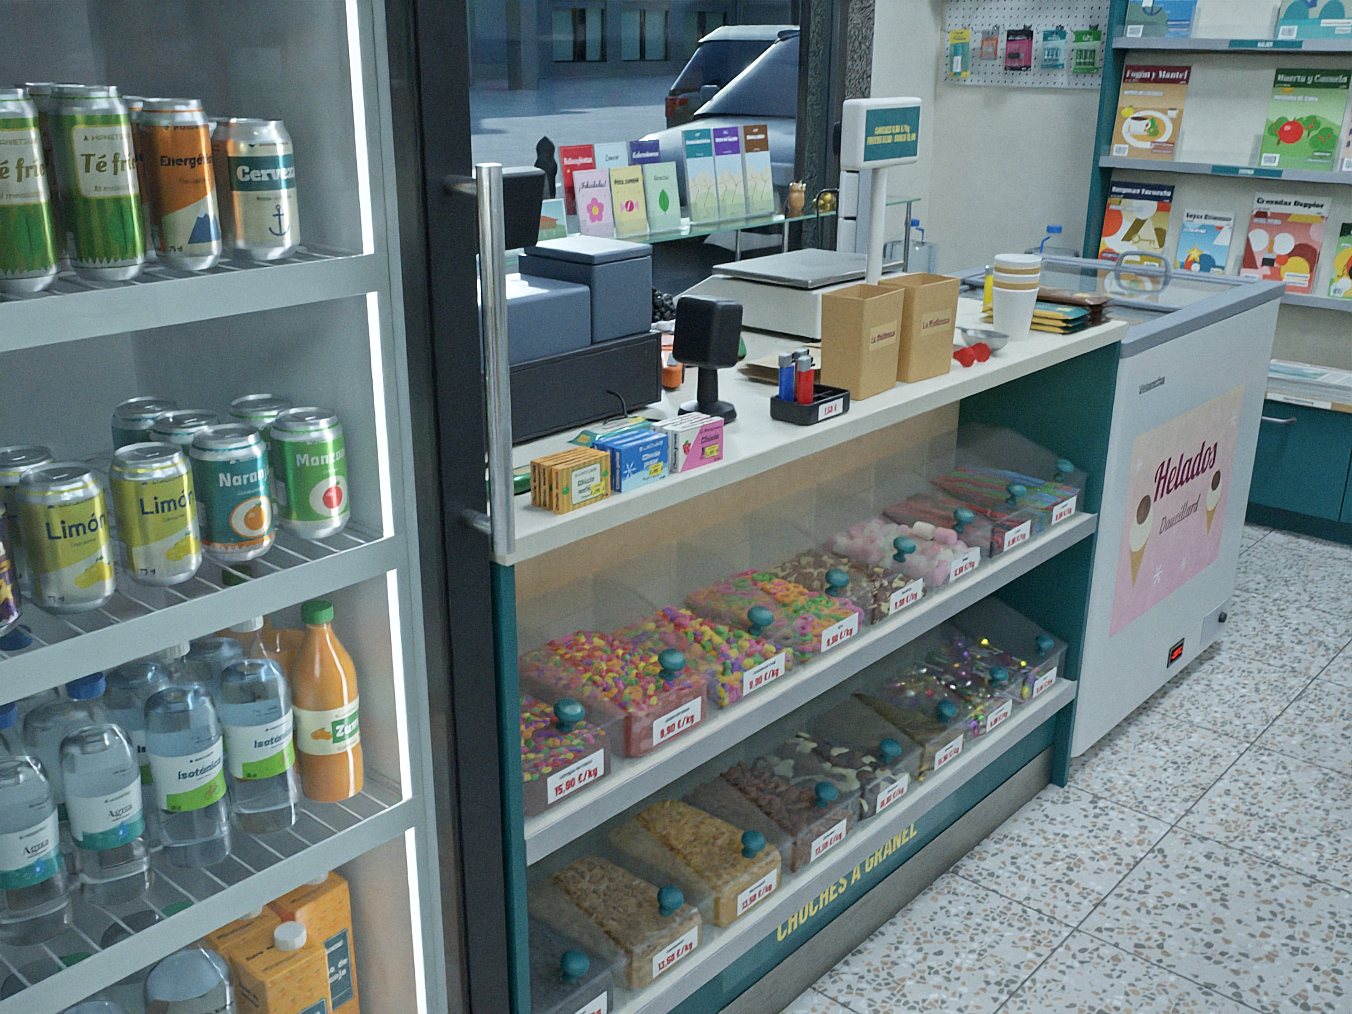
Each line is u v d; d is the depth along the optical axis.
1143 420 2.427
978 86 4.458
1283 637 3.197
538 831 1.405
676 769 1.566
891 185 4.493
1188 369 2.540
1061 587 2.441
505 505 1.181
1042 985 2.017
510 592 1.292
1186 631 2.896
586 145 3.297
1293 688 2.946
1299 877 2.282
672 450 1.454
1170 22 3.918
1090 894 2.232
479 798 1.330
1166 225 4.083
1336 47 3.598
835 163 4.393
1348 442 3.658
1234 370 2.741
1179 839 2.388
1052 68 4.231
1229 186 3.968
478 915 1.370
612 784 1.502
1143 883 2.263
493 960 1.404
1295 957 2.083
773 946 1.901
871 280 2.102
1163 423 2.504
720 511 2.002
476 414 1.211
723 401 1.660
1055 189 4.370
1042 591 2.470
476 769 1.318
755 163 3.749
